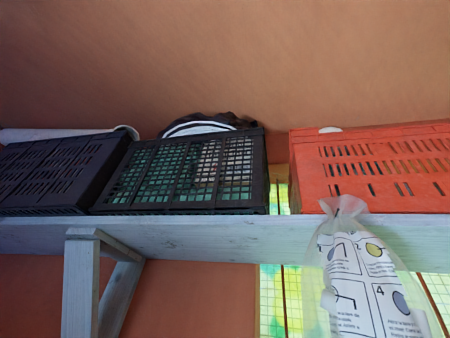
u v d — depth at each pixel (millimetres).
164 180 580
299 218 427
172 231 514
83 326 519
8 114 1131
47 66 892
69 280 538
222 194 481
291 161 626
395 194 419
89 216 553
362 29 675
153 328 591
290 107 919
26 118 1140
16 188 627
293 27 689
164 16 704
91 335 515
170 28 730
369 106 876
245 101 920
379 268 290
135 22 728
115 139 697
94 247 533
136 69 858
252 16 678
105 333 590
